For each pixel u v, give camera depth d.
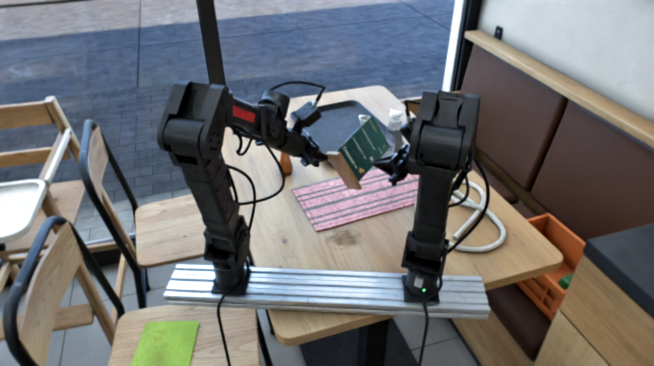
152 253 1.513
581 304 0.876
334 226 1.170
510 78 1.754
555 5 1.556
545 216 1.461
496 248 1.104
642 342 0.759
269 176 1.356
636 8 1.284
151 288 1.995
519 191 1.858
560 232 1.430
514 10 1.749
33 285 0.959
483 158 2.056
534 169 1.682
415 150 0.703
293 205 1.245
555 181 1.588
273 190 1.300
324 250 1.105
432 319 1.848
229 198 0.851
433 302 0.932
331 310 0.951
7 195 1.250
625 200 1.346
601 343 0.846
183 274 1.007
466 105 0.708
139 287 1.472
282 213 1.218
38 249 0.981
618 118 1.315
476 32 1.930
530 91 1.663
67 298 1.955
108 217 1.306
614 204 1.381
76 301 1.942
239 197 1.276
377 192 1.281
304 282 0.983
